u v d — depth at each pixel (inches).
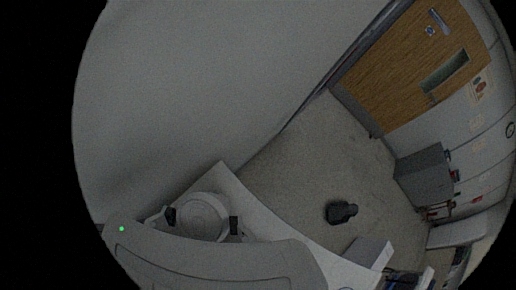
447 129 45.13
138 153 2.86
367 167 61.09
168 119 3.78
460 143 40.78
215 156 11.95
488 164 23.61
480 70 17.19
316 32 7.93
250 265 2.39
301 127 54.20
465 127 35.93
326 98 69.52
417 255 47.90
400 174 64.01
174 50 2.30
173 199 9.04
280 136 48.39
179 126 4.66
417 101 47.48
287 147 47.67
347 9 7.53
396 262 40.17
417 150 63.63
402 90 49.77
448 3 13.87
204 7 2.03
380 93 57.36
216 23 2.77
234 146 15.14
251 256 2.73
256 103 10.59
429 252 45.88
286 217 36.36
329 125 61.64
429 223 71.11
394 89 51.99
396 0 10.49
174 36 1.99
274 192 38.69
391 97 54.96
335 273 9.21
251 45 4.84
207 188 9.20
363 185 55.00
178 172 7.11
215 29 2.92
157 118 3.19
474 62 18.45
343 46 16.69
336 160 54.55
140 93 2.02
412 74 43.01
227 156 15.90
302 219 37.95
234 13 2.93
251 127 14.92
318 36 8.69
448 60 28.37
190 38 2.47
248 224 9.31
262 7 3.46
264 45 5.48
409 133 62.88
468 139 35.84
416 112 50.32
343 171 53.61
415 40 34.27
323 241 36.44
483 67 15.07
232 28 3.39
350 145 62.16
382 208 53.89
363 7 8.82
